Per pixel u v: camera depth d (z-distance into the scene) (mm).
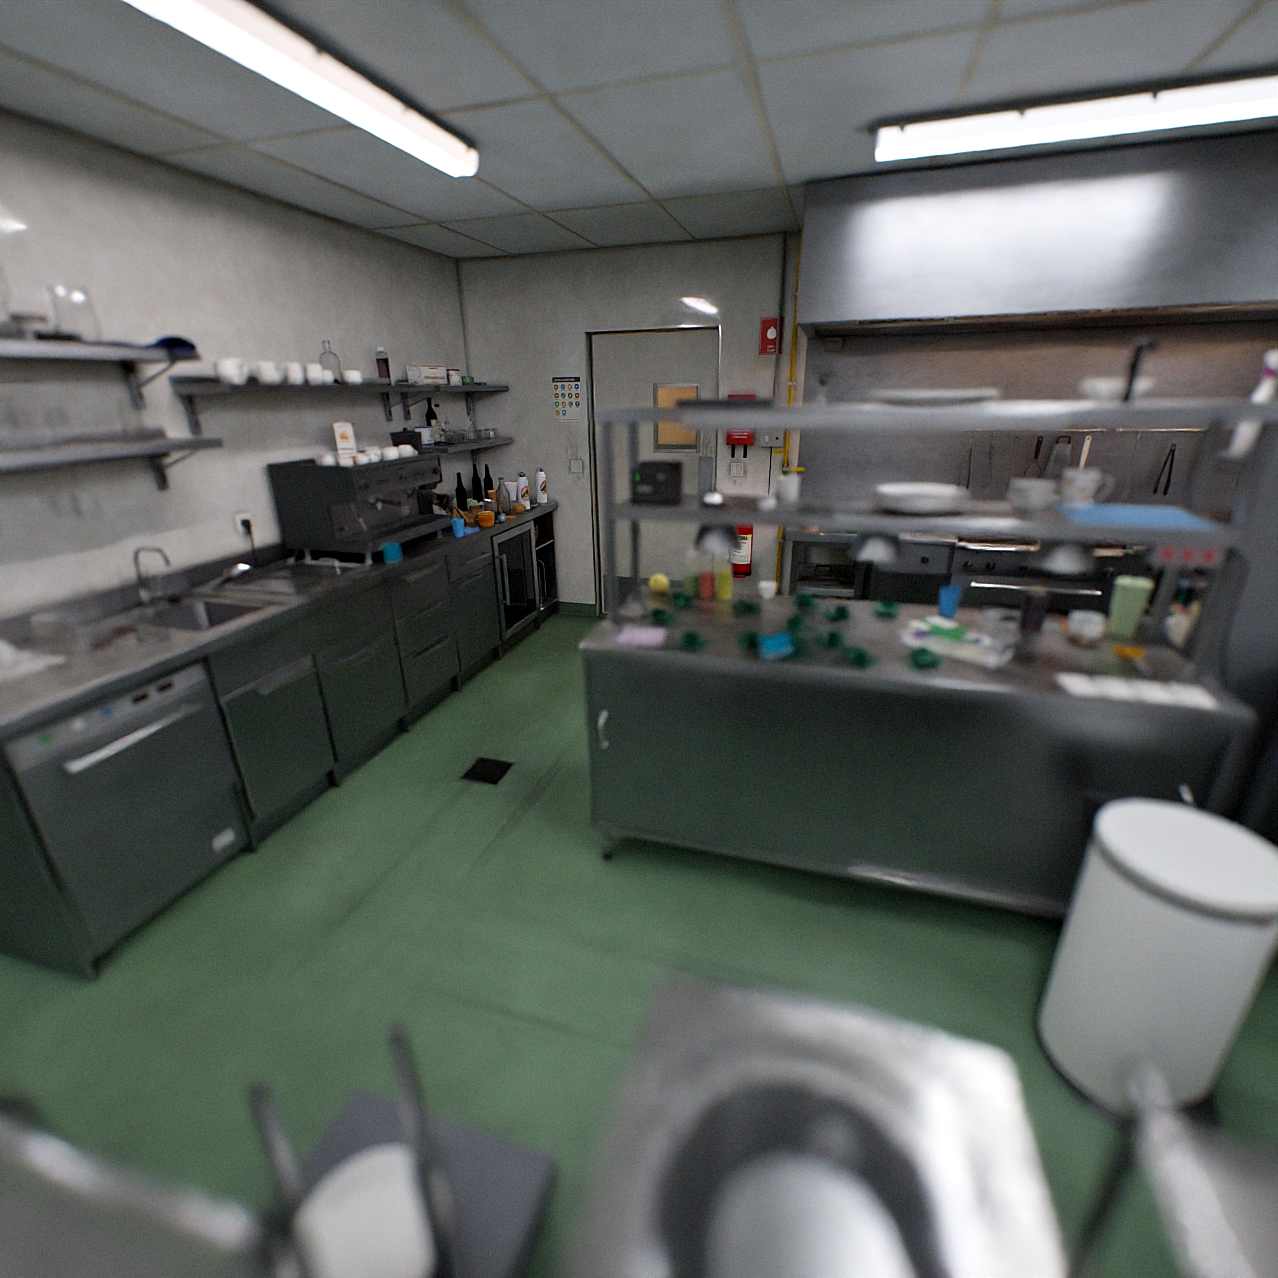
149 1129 1554
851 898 2212
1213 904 1295
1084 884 1552
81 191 2243
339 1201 1179
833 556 4314
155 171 2468
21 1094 763
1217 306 3142
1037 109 2055
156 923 2157
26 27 1584
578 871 2355
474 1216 1219
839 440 4044
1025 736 1790
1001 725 1799
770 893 2239
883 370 3835
